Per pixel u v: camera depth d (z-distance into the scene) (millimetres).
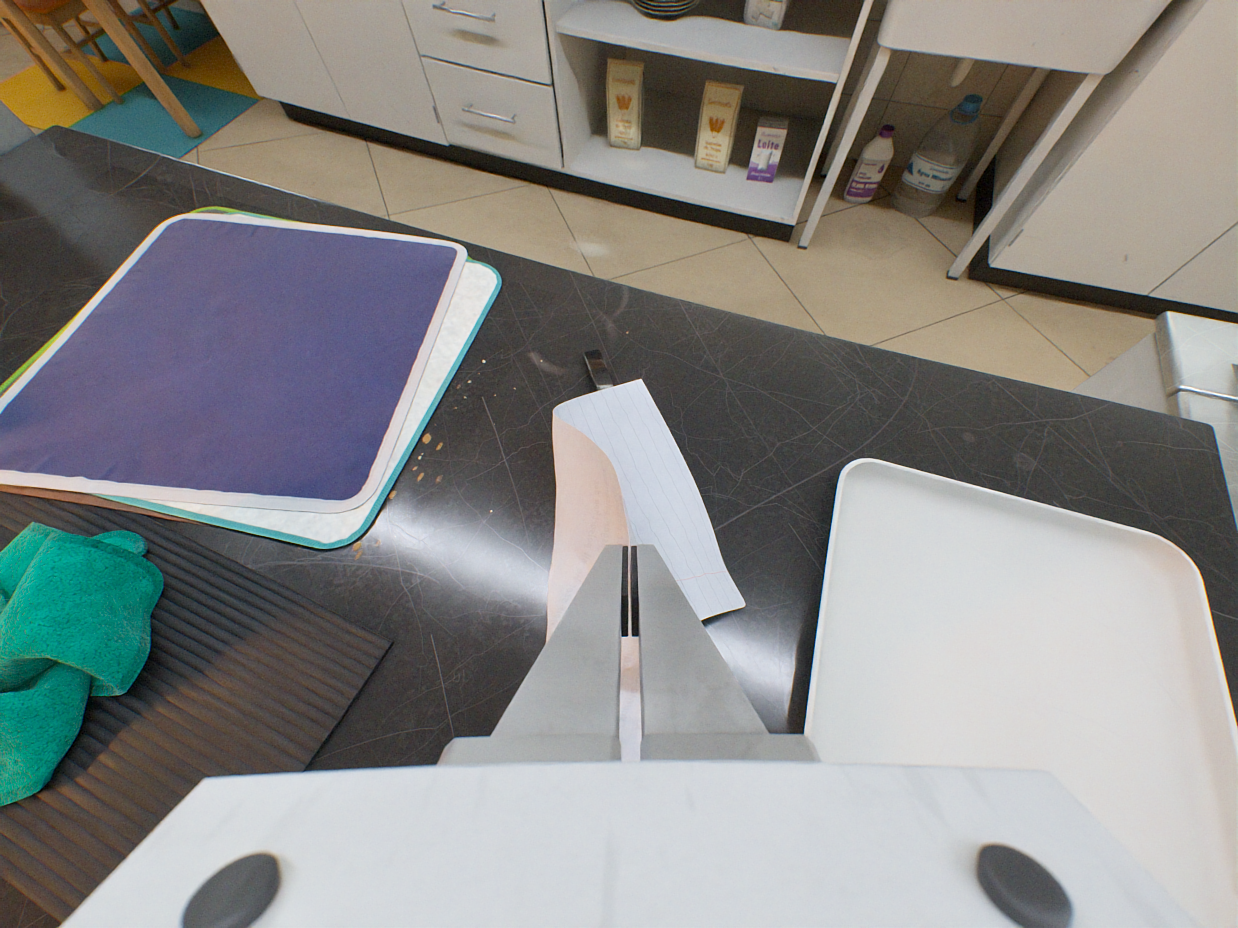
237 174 1888
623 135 1760
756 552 269
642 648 102
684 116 1905
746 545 271
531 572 263
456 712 231
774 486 288
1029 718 231
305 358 324
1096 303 1599
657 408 293
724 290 1637
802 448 301
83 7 1918
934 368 331
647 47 1389
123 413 303
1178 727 231
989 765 222
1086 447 303
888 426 309
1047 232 1411
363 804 50
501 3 1394
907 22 1179
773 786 52
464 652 244
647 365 332
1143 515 282
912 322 1568
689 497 272
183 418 302
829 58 1337
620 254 1719
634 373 329
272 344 329
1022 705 233
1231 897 201
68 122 2008
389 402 308
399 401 309
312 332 335
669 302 361
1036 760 223
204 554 264
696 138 1838
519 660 242
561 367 331
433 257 372
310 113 2016
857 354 337
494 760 70
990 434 307
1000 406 317
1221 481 293
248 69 1867
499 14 1417
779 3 1359
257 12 1673
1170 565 259
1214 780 218
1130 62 1184
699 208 1753
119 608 235
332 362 323
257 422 301
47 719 215
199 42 2320
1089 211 1341
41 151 431
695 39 1387
